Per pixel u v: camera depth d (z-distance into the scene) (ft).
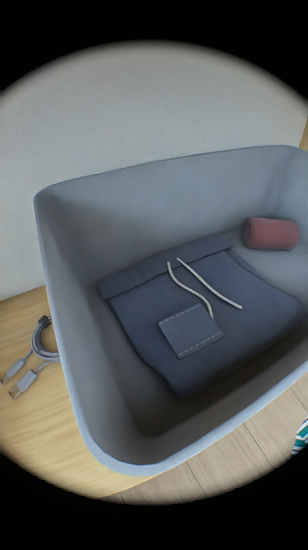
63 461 0.558
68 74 0.535
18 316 0.931
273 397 0.245
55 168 0.722
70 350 0.316
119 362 0.774
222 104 0.818
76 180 0.713
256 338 0.734
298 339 0.805
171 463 0.202
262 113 0.927
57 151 0.686
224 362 0.678
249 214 1.296
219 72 0.708
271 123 0.993
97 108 0.647
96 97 0.621
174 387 0.641
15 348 0.823
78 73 0.545
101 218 0.855
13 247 0.850
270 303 0.835
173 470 1.499
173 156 0.903
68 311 0.432
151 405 0.671
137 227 0.968
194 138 0.883
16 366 0.747
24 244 0.866
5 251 0.844
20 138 0.604
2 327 0.890
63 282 0.522
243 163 0.999
